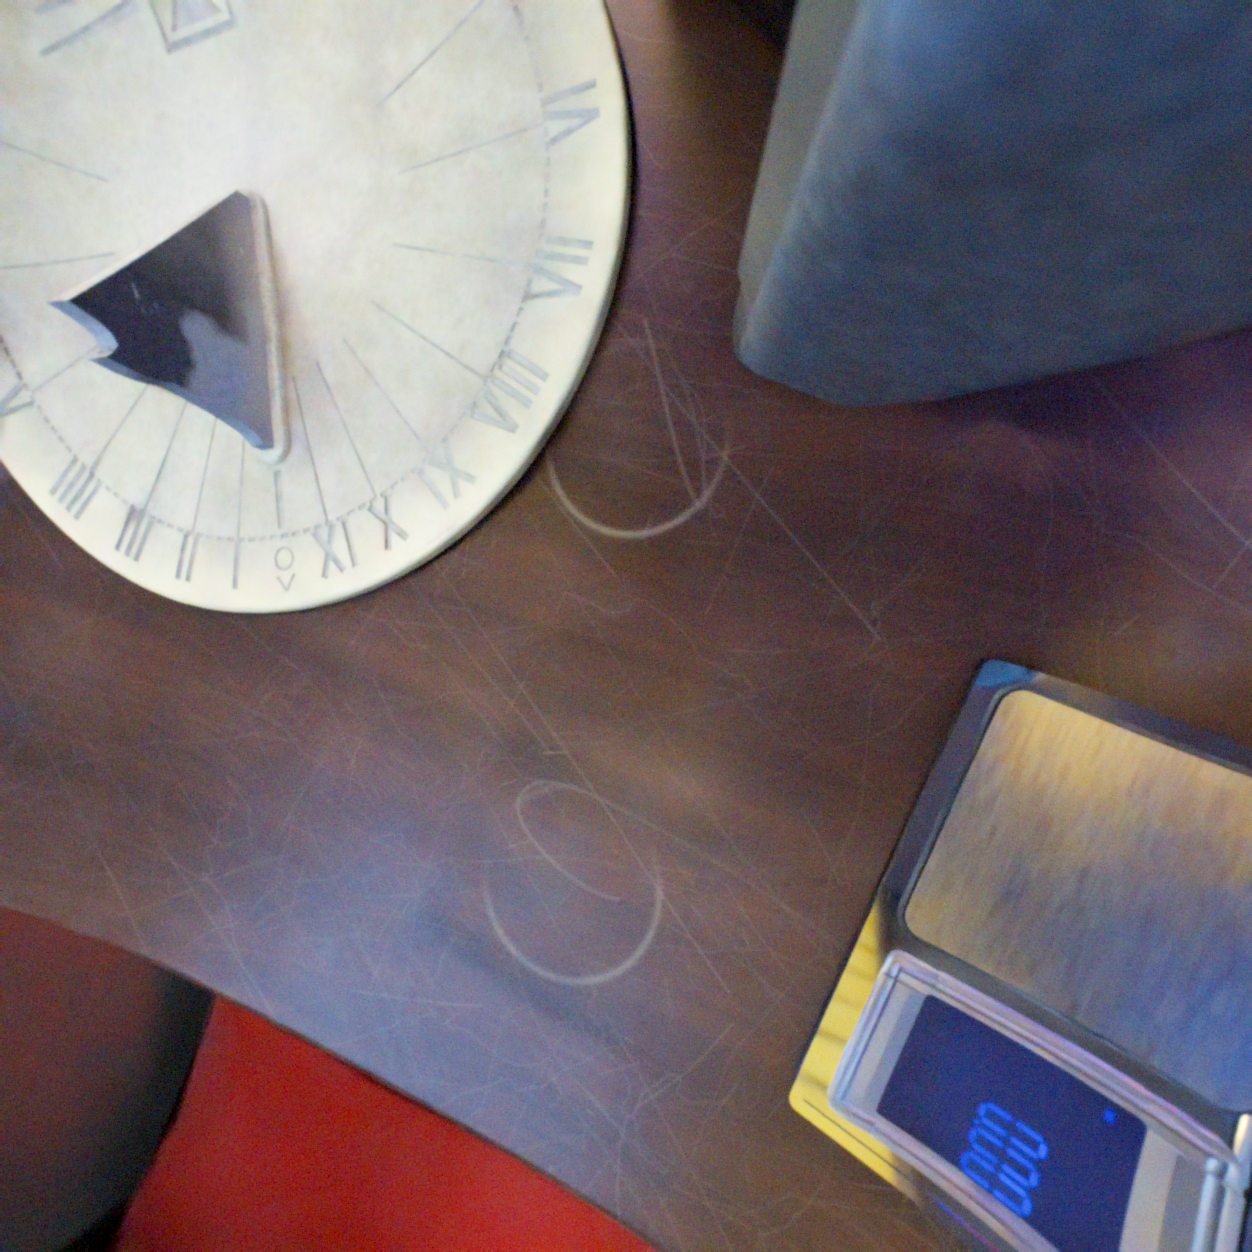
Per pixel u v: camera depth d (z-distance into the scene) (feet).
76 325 0.842
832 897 0.609
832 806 0.611
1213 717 0.537
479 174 0.701
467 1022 0.704
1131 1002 0.520
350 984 0.743
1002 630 0.578
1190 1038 0.513
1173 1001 0.514
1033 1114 0.538
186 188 0.802
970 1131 0.549
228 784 0.796
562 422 0.693
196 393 0.668
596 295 0.663
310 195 0.758
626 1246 1.598
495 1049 0.694
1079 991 0.529
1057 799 0.535
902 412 0.604
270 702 0.783
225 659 0.802
